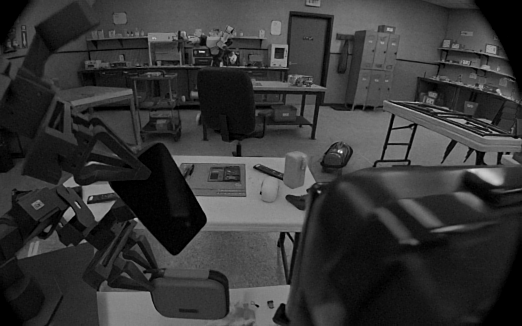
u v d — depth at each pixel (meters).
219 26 5.038
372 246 0.080
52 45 0.162
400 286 0.070
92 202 0.929
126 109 5.196
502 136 1.560
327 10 5.122
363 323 0.078
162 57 5.060
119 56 4.704
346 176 0.125
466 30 4.914
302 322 0.148
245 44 5.265
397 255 0.071
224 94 1.971
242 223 0.880
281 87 3.249
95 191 1.025
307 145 3.429
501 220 0.081
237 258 1.518
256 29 5.152
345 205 0.109
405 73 5.944
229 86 1.910
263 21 5.095
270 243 1.648
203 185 1.100
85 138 0.191
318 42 5.515
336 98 6.041
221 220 0.882
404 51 5.704
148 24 4.835
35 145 0.141
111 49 4.916
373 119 5.024
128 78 5.246
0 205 1.849
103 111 5.028
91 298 0.530
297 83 3.329
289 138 3.686
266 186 0.972
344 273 0.088
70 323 0.465
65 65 4.081
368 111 5.751
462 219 0.072
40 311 0.466
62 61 3.970
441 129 1.770
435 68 5.961
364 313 0.078
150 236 1.666
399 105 2.291
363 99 5.595
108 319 0.522
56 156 0.177
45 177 0.151
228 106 2.025
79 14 0.163
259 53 5.364
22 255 1.392
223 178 1.163
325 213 0.119
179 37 3.308
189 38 3.568
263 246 1.620
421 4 5.210
